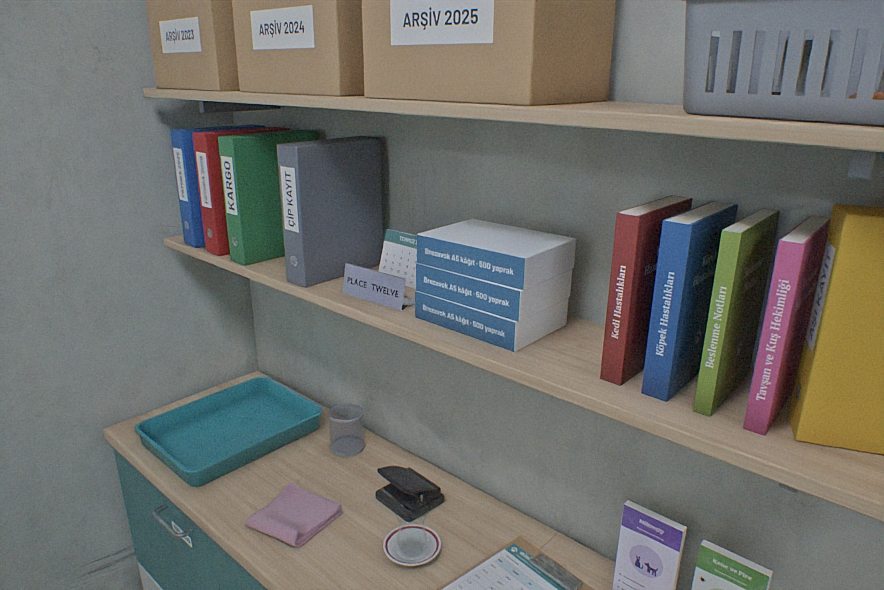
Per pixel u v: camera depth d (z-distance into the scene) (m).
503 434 1.300
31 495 1.505
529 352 0.953
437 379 1.394
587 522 1.208
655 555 1.004
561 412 1.184
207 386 1.809
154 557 1.603
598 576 1.135
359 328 1.538
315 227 1.206
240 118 1.658
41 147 1.355
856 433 0.700
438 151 1.227
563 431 1.192
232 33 1.223
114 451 1.602
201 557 1.363
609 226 1.022
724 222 0.822
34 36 1.296
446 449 1.433
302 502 1.303
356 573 1.138
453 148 1.200
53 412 1.501
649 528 0.999
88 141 1.424
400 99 0.922
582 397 0.832
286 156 1.155
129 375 1.625
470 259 0.964
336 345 1.621
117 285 1.549
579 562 1.168
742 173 0.866
